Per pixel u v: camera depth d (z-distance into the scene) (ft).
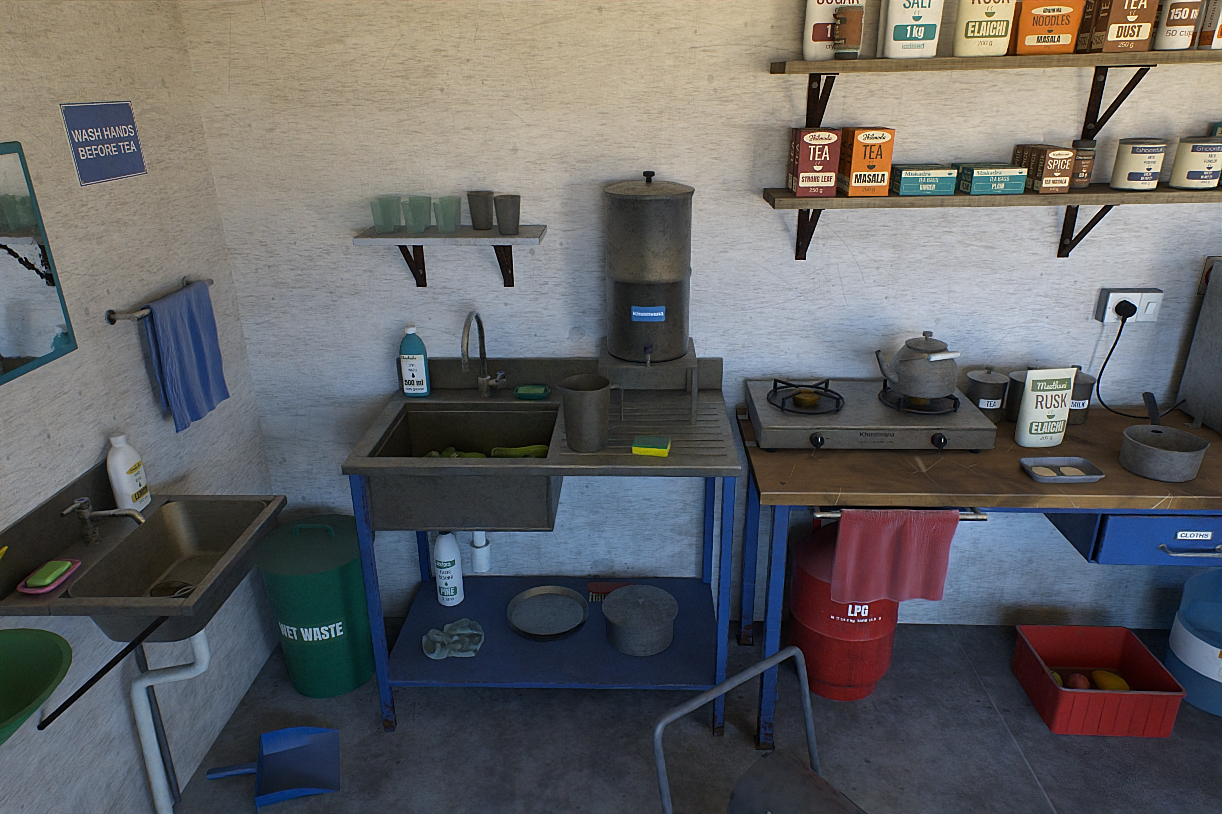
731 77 7.275
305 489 8.955
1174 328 7.980
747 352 8.208
